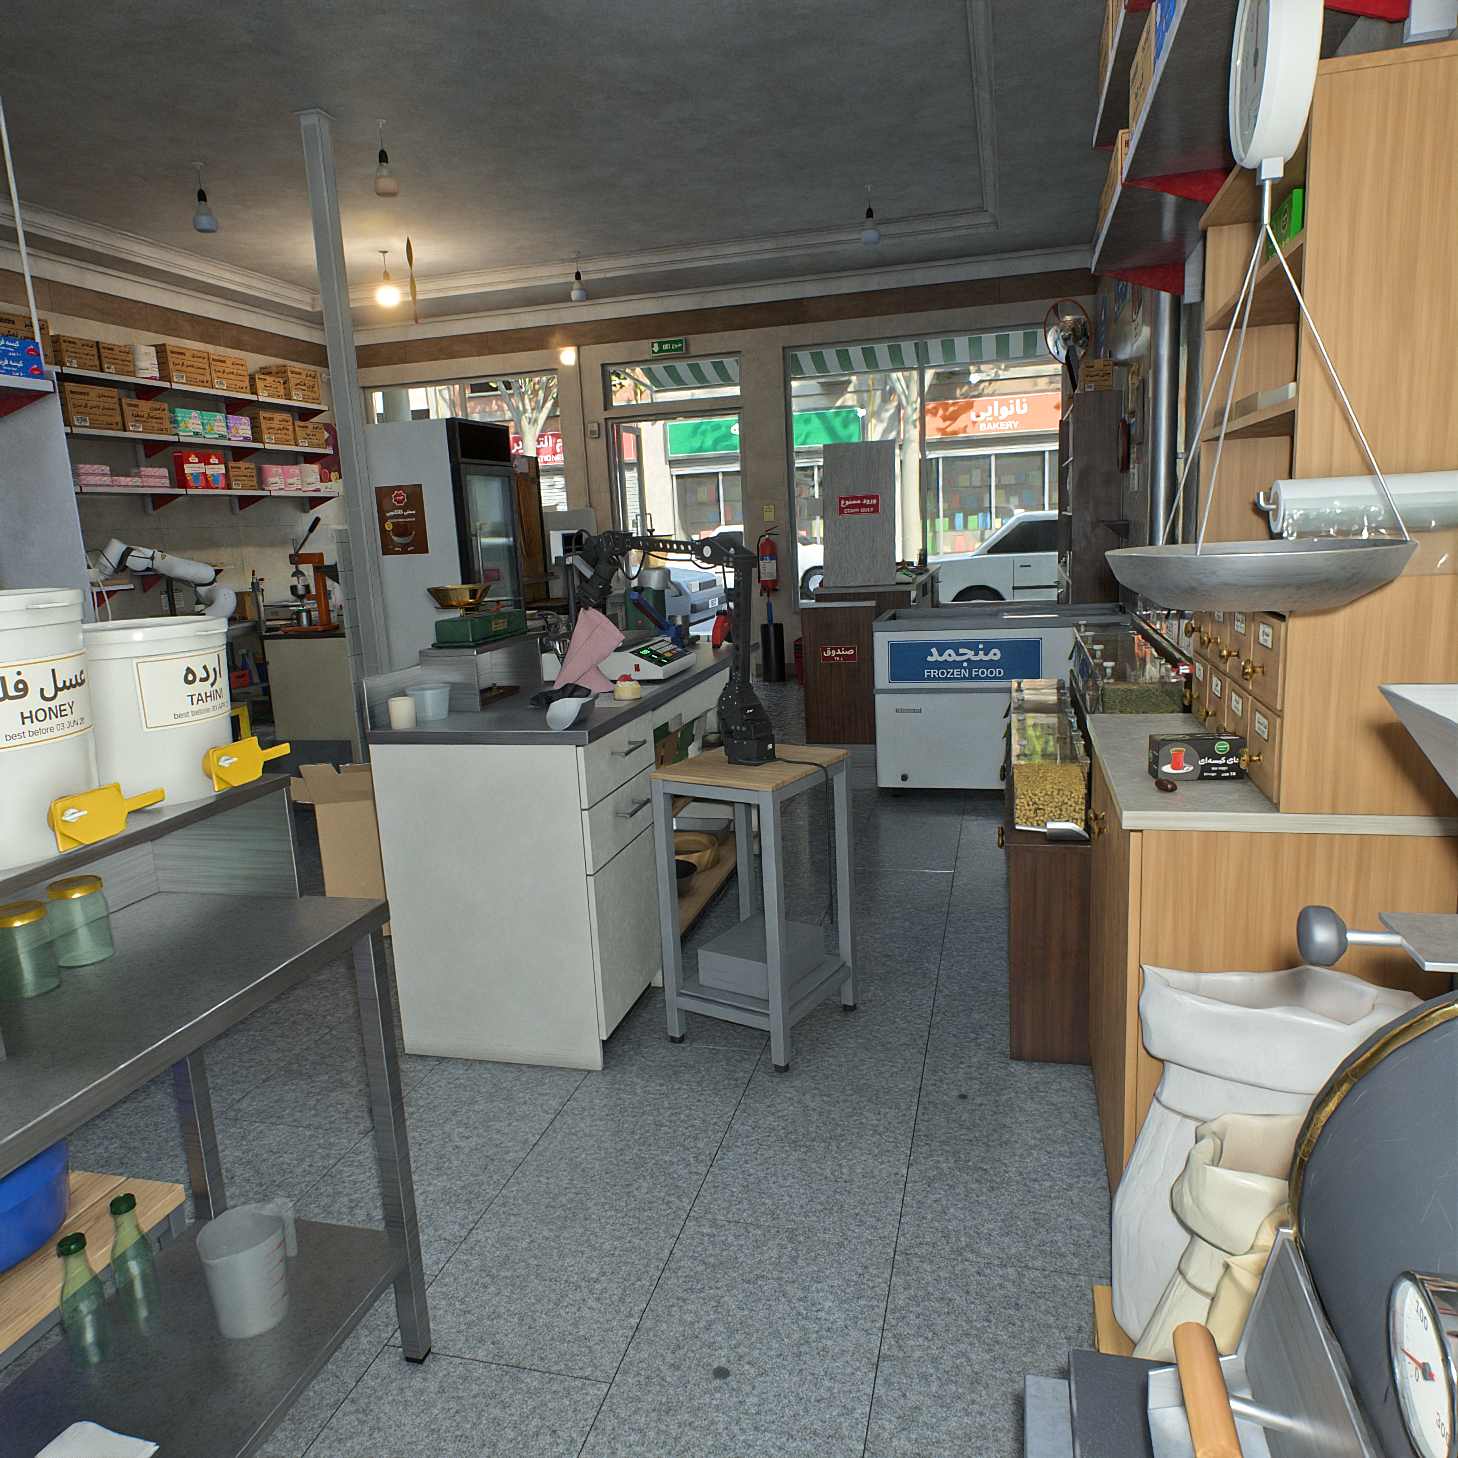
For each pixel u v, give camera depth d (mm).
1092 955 2407
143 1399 1438
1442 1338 378
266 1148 2419
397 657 5767
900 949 3340
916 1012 2912
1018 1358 1710
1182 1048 1458
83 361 6685
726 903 3824
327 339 5345
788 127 5682
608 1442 1593
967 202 7240
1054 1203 2085
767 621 9212
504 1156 2339
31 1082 1129
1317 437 1470
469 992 2743
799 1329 1795
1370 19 1916
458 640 2889
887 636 4927
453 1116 2512
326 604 5773
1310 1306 542
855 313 8536
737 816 3021
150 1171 2353
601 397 9199
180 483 7530
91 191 6108
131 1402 1434
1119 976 1805
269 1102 2618
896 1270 1923
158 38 4333
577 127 5526
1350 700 1523
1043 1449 832
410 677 2842
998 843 2855
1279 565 1000
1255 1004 1539
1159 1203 1517
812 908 3730
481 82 4916
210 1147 1807
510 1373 1734
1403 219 1396
